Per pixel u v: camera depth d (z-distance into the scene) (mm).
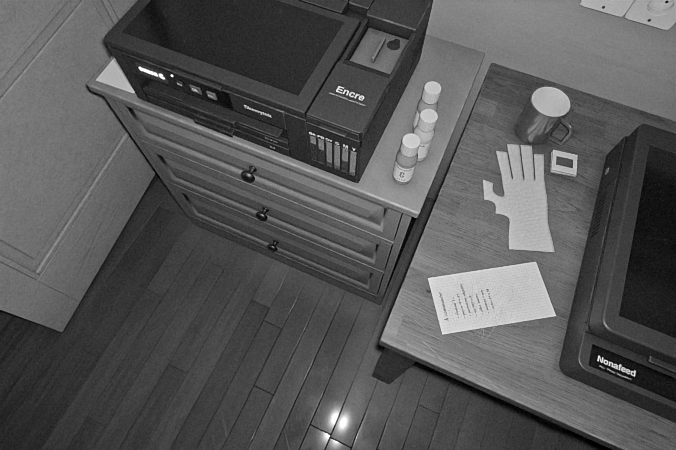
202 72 775
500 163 920
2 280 1195
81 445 1358
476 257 834
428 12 871
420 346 764
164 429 1378
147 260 1613
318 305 1547
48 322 1414
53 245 1347
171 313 1532
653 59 916
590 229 848
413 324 780
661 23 818
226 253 1627
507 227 860
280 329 1511
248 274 1593
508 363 753
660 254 711
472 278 815
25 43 1062
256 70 778
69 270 1439
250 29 820
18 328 1507
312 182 969
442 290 805
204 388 1429
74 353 1473
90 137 1365
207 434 1373
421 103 856
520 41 1007
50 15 1105
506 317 785
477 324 780
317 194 1000
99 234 1533
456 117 947
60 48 1166
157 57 790
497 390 734
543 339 770
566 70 1020
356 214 1012
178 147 1110
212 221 1531
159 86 889
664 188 763
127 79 986
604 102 993
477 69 1006
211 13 837
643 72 948
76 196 1390
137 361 1463
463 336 771
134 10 840
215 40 807
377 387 1434
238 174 1088
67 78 1216
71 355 1471
